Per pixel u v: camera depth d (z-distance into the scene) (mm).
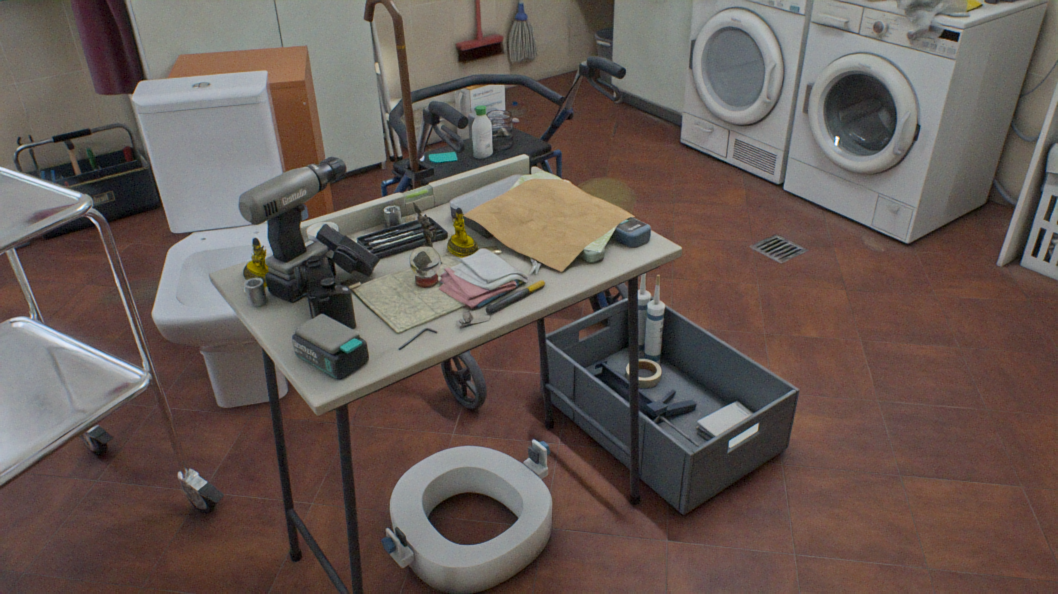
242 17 3198
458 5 4357
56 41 3347
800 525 2095
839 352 2680
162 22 3038
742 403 2381
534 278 1614
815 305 2903
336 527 2114
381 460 2309
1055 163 2839
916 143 3035
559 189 1842
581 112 4442
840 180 3357
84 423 1770
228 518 2144
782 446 2280
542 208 1777
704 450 2027
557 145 4085
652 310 2464
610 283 1616
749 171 3762
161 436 2404
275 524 2125
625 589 1946
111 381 1895
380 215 1794
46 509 2179
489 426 2417
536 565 2007
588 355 2560
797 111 3410
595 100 4587
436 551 1921
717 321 2833
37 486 2248
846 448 2319
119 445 2375
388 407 2493
